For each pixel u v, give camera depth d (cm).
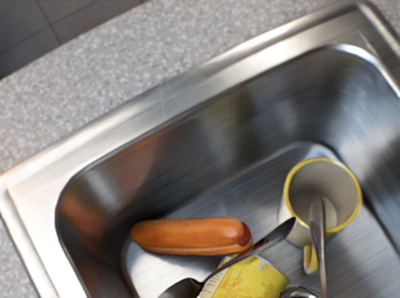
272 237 45.4
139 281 54.7
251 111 44.4
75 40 40.3
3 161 38.9
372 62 39.8
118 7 139.3
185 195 54.5
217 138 45.9
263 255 54.9
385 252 54.8
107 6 139.4
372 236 55.0
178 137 41.9
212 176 53.6
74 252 39.9
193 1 40.6
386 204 51.4
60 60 40.0
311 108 49.5
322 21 39.9
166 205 54.2
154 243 50.4
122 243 54.8
